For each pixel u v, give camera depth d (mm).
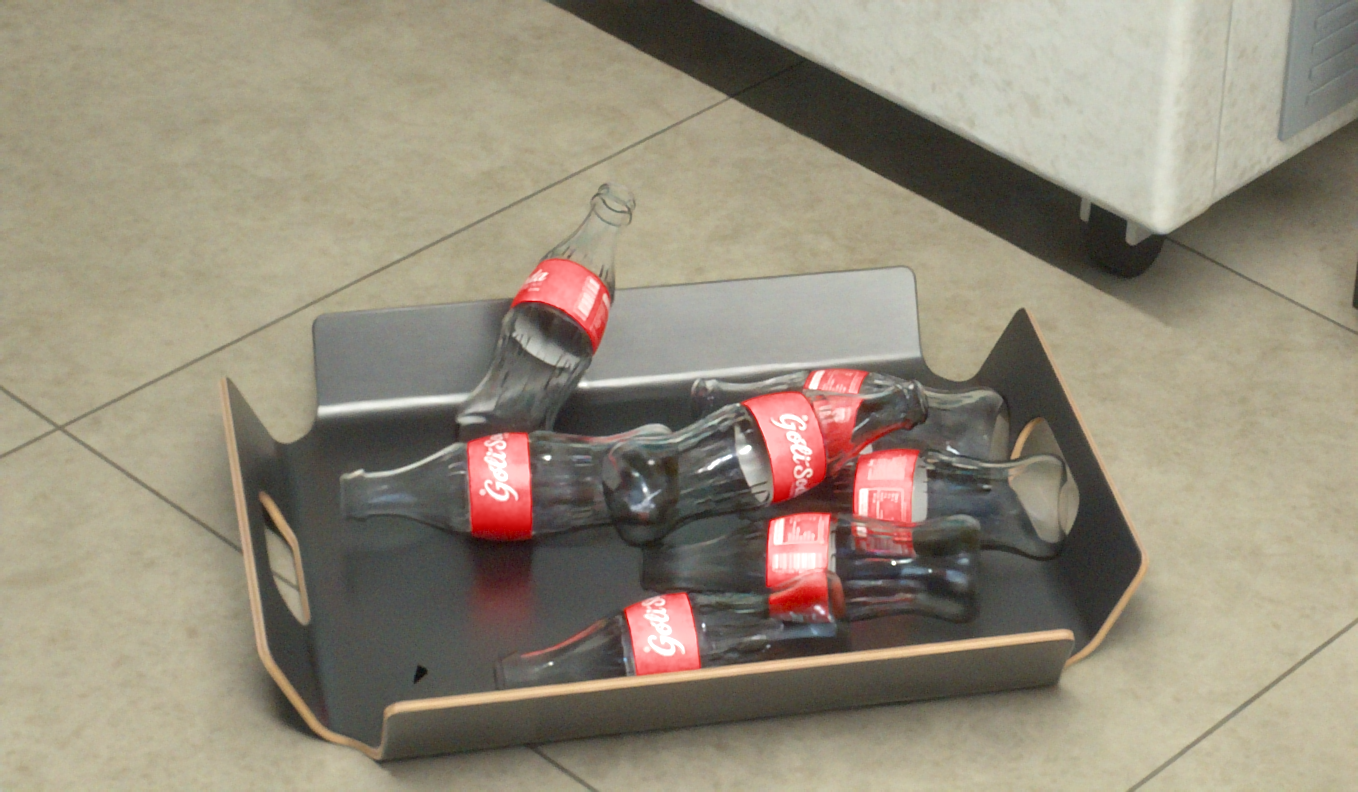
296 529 1968
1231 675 1931
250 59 2401
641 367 2102
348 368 2060
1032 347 2088
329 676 1870
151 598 1924
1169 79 2086
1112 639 1950
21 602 1913
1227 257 2278
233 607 1922
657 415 2083
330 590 1930
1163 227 2130
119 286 2167
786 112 2391
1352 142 2408
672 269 2224
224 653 1890
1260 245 2293
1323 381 2170
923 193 2317
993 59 2171
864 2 2227
